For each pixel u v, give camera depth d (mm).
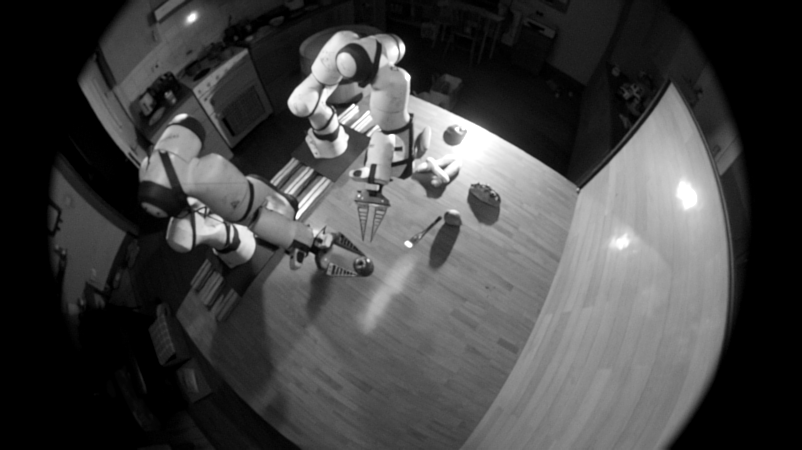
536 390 569
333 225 1018
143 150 1227
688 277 232
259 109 2037
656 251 386
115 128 721
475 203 1073
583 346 504
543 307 881
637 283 418
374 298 903
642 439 110
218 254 855
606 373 354
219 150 1906
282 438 1196
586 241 813
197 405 1188
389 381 780
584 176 1513
